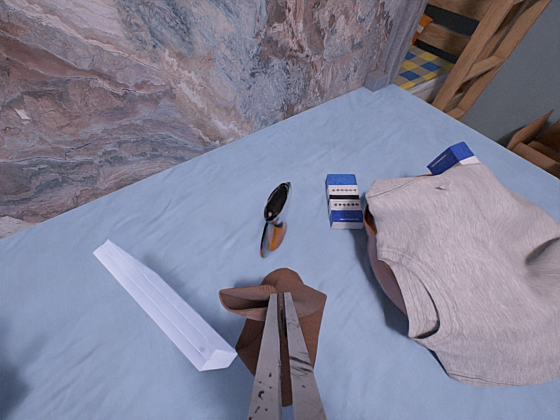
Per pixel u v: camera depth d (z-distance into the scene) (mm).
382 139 530
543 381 248
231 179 480
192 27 346
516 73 1177
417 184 274
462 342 241
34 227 432
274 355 122
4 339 332
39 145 350
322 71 535
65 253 402
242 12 367
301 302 278
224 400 287
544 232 301
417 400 281
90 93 338
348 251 387
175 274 375
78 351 321
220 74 417
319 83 556
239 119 508
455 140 521
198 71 394
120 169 446
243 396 289
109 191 466
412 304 260
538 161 894
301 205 440
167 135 447
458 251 245
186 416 280
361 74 610
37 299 361
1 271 388
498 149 502
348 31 495
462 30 1279
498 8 795
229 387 294
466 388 286
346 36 501
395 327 324
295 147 525
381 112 583
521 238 301
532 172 465
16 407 290
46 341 329
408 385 289
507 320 225
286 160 504
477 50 890
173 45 350
